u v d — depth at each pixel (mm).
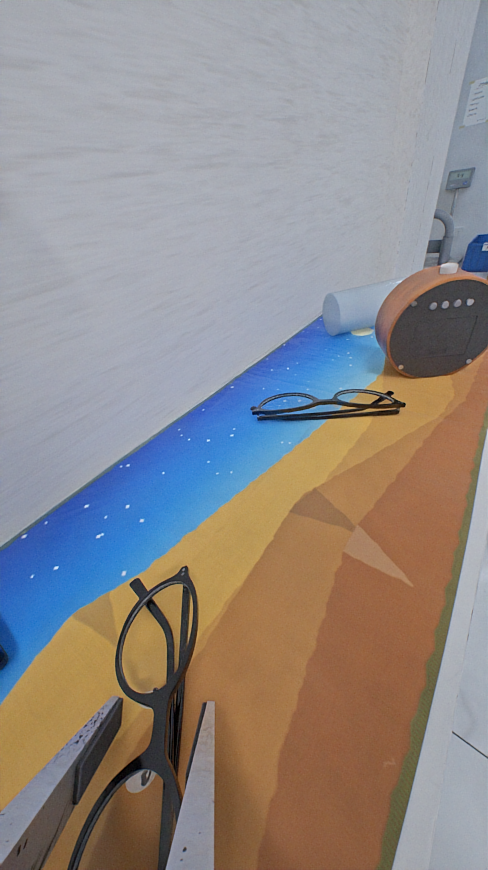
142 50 212
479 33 2649
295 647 150
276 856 105
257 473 247
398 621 152
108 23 193
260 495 228
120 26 198
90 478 276
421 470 225
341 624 155
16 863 77
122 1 196
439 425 259
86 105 196
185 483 250
